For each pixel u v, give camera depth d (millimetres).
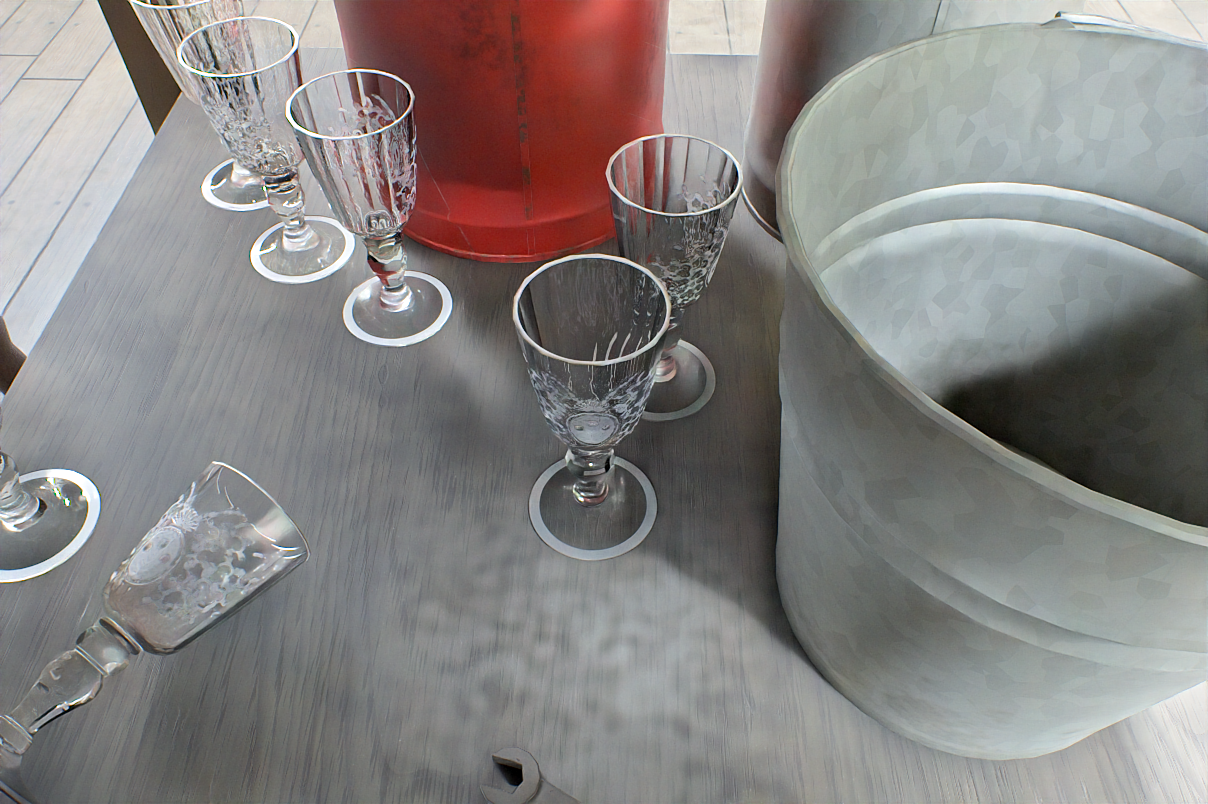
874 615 372
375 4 538
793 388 352
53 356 599
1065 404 509
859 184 410
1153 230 435
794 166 332
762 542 514
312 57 843
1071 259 462
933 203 444
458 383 588
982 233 462
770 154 650
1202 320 436
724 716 450
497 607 486
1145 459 483
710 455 553
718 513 526
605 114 599
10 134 1101
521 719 448
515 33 530
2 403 572
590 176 629
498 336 615
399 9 530
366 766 432
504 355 604
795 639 477
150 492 531
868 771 434
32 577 494
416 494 532
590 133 603
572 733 444
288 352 603
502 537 514
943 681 374
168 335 612
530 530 517
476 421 568
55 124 1115
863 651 404
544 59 548
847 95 369
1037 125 422
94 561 501
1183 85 395
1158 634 283
